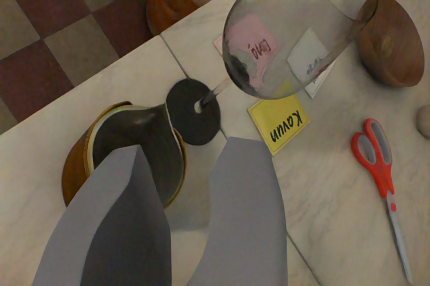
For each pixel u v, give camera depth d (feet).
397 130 1.967
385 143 1.841
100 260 0.414
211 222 0.388
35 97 3.803
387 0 1.976
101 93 1.225
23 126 1.085
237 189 0.422
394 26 2.059
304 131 1.634
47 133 1.113
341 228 1.601
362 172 1.753
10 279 0.980
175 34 1.426
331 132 1.717
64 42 4.090
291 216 1.485
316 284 1.464
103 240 0.421
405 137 1.986
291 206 1.498
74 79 4.045
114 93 1.247
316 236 1.523
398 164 1.901
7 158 1.045
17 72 3.775
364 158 1.730
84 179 0.872
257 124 1.505
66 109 1.157
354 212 1.663
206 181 1.337
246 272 0.342
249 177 0.437
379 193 1.770
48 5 4.102
